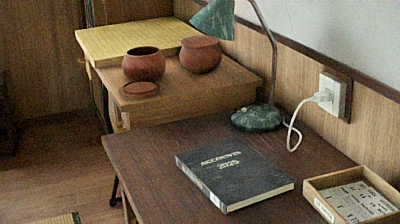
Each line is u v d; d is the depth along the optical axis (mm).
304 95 1237
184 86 1378
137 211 945
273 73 1226
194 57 1434
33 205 2211
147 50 1472
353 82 1030
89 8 2606
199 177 1006
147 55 1378
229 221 900
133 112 1304
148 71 1383
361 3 951
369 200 908
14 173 2489
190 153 1101
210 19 1144
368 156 1026
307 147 1143
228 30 1156
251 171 1017
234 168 1032
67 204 2212
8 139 2796
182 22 1949
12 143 2645
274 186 960
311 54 1165
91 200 2237
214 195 945
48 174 2468
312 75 1182
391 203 903
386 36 901
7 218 2117
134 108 1295
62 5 2801
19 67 2847
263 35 1384
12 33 2754
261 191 946
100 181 2387
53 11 2795
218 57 1457
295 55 1240
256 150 1144
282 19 1269
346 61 1043
